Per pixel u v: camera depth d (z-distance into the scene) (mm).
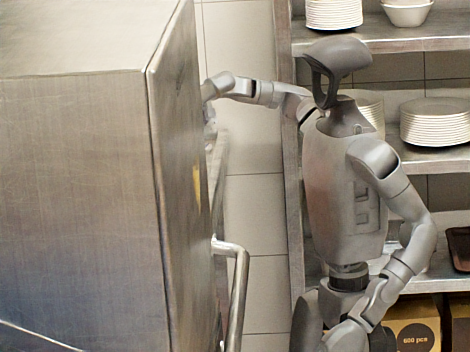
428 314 3478
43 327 1881
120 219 1821
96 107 1771
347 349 2588
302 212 3662
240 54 3567
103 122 1777
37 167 1802
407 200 2611
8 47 1966
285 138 3261
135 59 1821
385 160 2589
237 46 3560
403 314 3490
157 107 1770
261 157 3659
